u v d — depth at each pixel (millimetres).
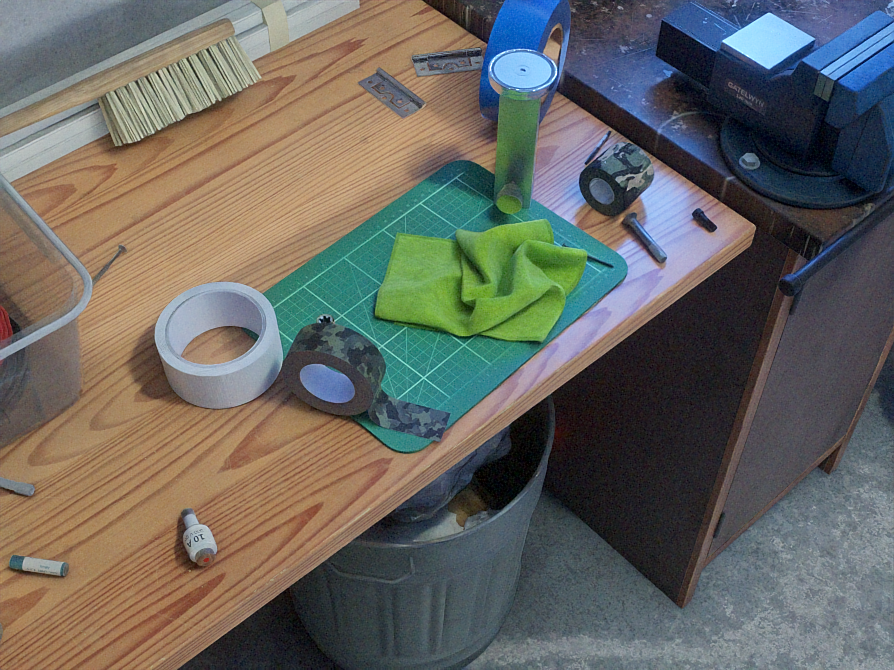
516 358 1066
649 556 1725
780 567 1777
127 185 1204
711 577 1765
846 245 1064
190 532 929
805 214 1155
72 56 1249
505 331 1083
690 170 1218
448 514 1530
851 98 1058
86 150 1236
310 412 1030
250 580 928
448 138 1255
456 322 1083
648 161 1171
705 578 1764
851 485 1869
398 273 1121
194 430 1016
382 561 1361
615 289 1124
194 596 918
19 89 1228
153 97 1228
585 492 1772
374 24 1378
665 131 1228
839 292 1361
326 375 1027
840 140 1130
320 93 1299
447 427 1018
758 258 1240
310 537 952
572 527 1816
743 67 1161
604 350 1103
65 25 1221
